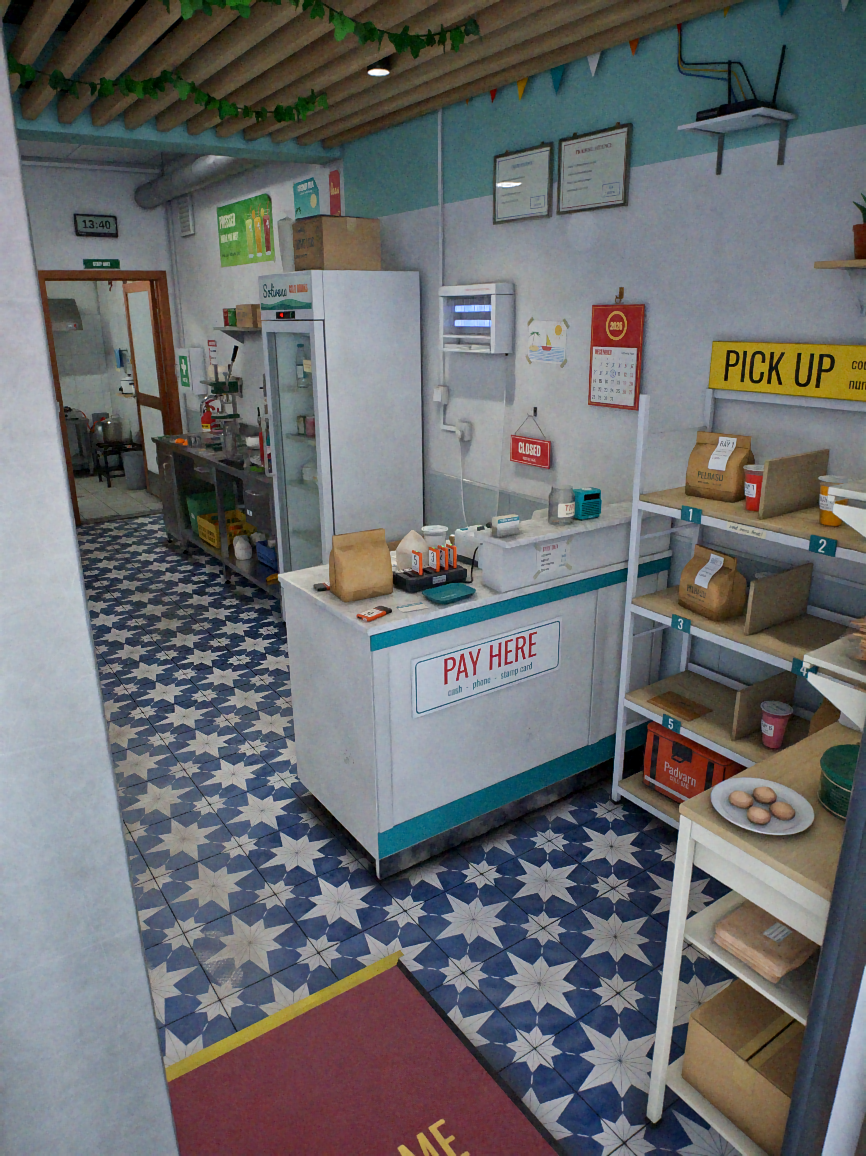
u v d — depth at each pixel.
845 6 2.086
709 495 2.520
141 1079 0.327
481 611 2.506
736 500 2.475
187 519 6.136
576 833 2.809
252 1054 1.973
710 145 2.541
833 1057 1.331
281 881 2.594
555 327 3.272
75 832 0.284
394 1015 2.081
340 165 4.398
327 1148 1.742
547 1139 1.755
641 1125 1.784
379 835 2.514
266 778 3.175
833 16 2.156
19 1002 0.288
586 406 3.215
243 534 5.700
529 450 3.509
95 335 9.429
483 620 2.521
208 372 6.254
